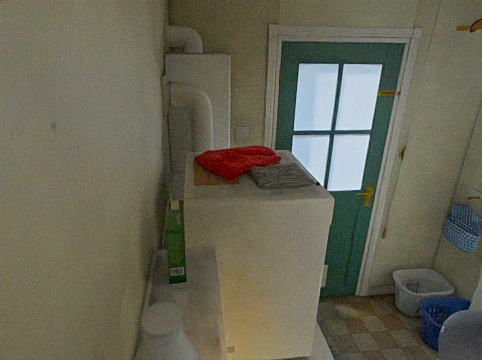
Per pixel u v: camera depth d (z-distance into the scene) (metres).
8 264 0.206
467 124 2.315
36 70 0.252
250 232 0.966
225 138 1.592
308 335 1.160
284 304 1.090
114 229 0.475
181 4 1.807
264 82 2.025
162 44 1.380
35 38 0.252
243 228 0.958
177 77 1.457
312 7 1.897
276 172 1.031
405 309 2.585
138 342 0.611
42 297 0.250
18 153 0.222
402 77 2.125
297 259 1.026
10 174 0.212
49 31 0.278
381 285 2.798
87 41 0.379
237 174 1.079
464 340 0.925
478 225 2.267
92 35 0.399
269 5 1.865
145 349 0.341
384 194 2.433
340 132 2.222
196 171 1.131
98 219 0.399
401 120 2.223
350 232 2.561
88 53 0.381
